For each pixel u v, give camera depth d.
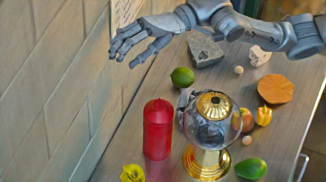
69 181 2.136
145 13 2.300
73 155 2.093
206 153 2.240
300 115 2.451
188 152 2.342
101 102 2.173
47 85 1.746
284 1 3.395
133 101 2.460
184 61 2.557
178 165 2.334
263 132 2.411
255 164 2.278
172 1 2.554
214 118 2.113
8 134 1.627
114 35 2.059
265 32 2.079
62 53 1.769
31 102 1.689
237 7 2.899
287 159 2.359
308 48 2.190
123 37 1.909
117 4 1.998
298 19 2.202
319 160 3.384
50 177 1.974
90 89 2.044
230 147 2.376
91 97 2.074
